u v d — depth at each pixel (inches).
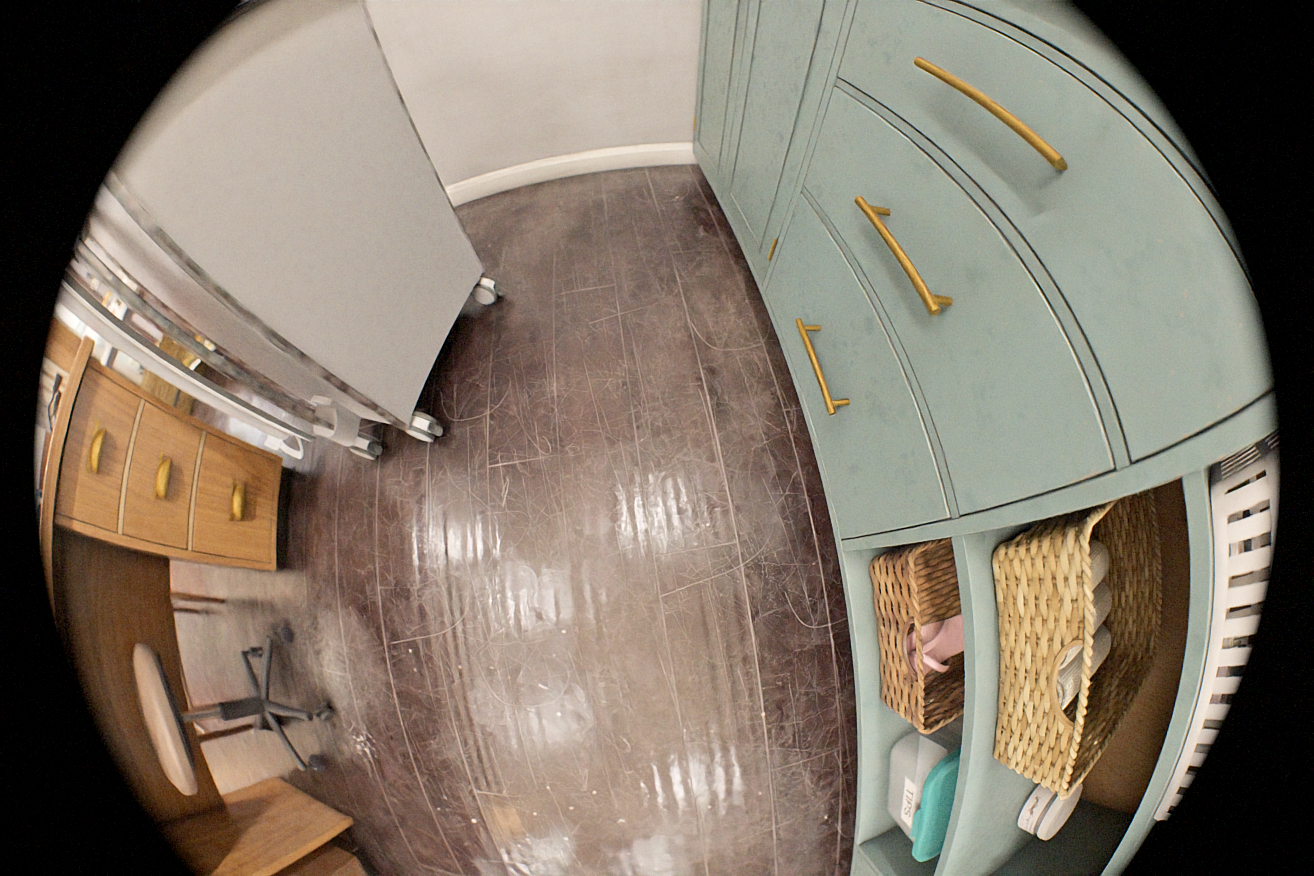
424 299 21.63
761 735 20.51
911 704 13.67
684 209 34.75
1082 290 3.71
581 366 28.60
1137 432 2.88
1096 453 4.32
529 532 24.85
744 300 30.61
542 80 23.21
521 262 32.47
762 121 16.59
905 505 13.77
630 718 21.10
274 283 9.14
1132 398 2.92
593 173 37.66
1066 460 5.43
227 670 18.02
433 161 29.27
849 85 8.24
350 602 22.77
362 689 20.50
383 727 19.59
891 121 7.56
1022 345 6.43
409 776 18.28
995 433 8.23
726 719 21.00
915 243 9.64
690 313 30.10
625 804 18.82
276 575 22.86
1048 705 5.25
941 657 17.36
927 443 11.89
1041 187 3.50
